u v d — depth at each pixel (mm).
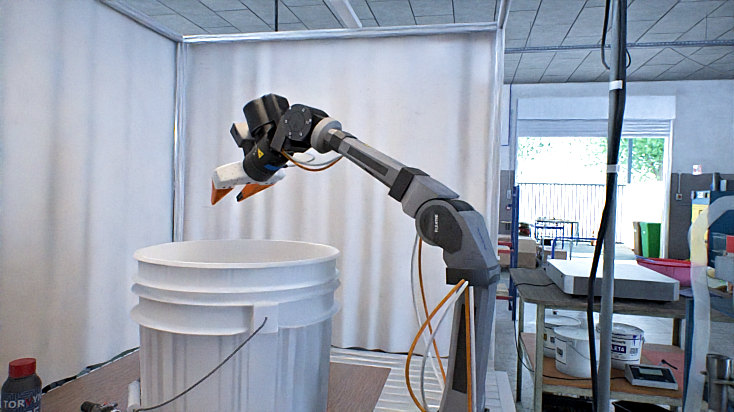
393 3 6563
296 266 617
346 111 1343
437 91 1291
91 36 1112
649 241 10797
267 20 7357
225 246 852
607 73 9852
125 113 1228
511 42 8058
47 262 1016
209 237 1442
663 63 9031
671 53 8412
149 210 1334
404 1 6485
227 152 1419
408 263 1315
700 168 10163
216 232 1434
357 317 1356
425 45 1301
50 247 1026
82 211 1099
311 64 1366
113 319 1210
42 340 1010
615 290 2159
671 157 10207
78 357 1102
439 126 1289
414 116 1307
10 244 935
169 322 591
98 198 1160
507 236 8817
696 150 10178
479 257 558
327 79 1361
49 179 1012
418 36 1302
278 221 1394
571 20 6990
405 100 1305
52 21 1006
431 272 1294
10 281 937
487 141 1260
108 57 1172
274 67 1391
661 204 11519
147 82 1314
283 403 619
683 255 10253
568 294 2330
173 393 594
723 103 10058
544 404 2652
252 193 894
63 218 1062
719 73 9602
